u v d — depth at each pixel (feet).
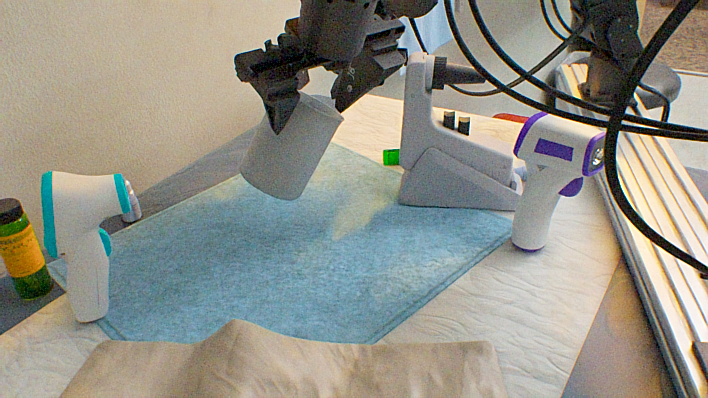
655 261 1.876
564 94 1.286
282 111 1.675
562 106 8.053
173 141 2.831
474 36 5.626
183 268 2.085
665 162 2.395
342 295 1.925
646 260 1.854
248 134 3.000
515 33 6.589
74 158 2.415
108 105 2.488
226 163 2.749
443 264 2.035
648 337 1.721
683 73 10.728
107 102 2.481
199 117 2.934
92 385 1.595
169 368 1.688
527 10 6.746
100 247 1.769
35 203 2.320
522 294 1.899
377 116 3.088
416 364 1.636
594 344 1.709
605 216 2.243
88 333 1.844
